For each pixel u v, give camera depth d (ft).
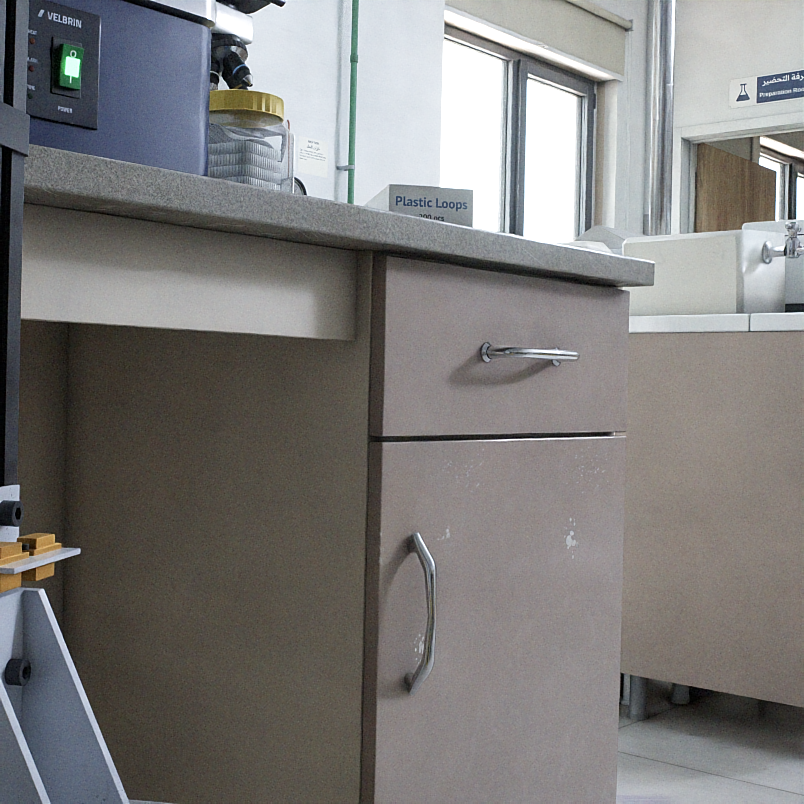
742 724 8.448
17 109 1.548
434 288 3.929
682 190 21.496
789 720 8.574
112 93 3.388
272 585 4.063
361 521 3.803
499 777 4.257
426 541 3.927
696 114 21.298
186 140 3.588
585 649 4.658
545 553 4.438
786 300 8.877
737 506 7.956
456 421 4.030
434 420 3.944
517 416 4.288
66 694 1.562
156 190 2.968
